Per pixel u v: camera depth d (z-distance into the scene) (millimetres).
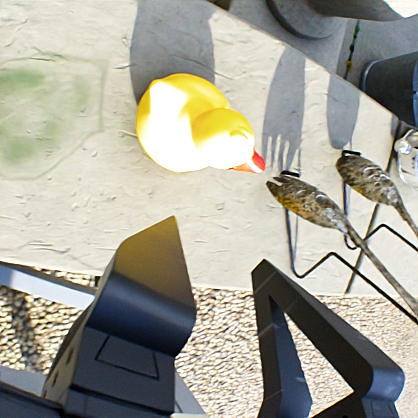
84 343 57
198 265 334
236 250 350
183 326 65
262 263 152
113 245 290
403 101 958
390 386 89
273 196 354
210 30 282
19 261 257
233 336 1002
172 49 272
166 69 274
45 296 521
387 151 425
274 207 358
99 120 261
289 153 351
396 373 92
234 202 335
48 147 248
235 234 344
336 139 376
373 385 85
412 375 1839
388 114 411
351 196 410
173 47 272
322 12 757
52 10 222
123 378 56
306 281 409
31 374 291
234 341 1010
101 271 291
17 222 249
